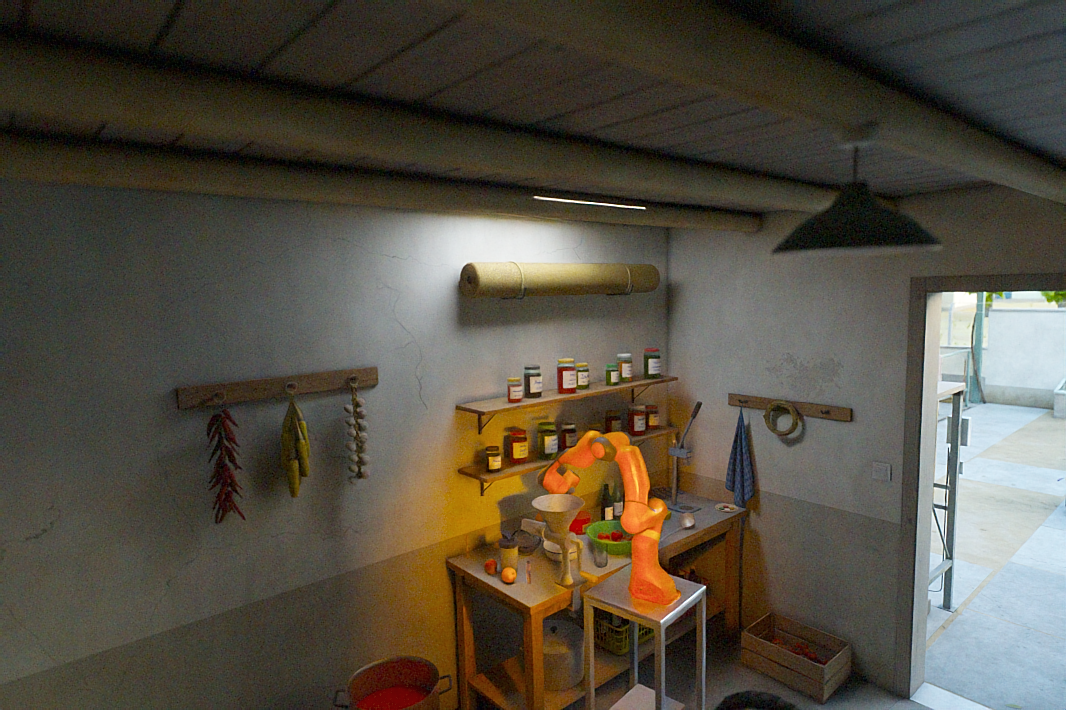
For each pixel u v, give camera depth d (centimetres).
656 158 185.7
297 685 263.9
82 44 98.1
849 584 335.8
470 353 310.0
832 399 333.6
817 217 123.0
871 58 112.8
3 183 192.6
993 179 186.6
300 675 264.5
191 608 235.2
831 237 116.1
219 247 233.2
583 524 333.9
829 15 94.2
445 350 300.4
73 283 205.5
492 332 317.9
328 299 261.5
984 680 331.0
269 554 252.7
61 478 206.9
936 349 308.6
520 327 329.6
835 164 214.5
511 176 222.2
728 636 374.3
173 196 222.4
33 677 205.6
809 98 104.1
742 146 182.7
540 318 338.2
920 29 100.3
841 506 335.3
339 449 269.0
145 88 101.1
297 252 251.9
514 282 301.0
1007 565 462.3
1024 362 1018.6
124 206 213.2
